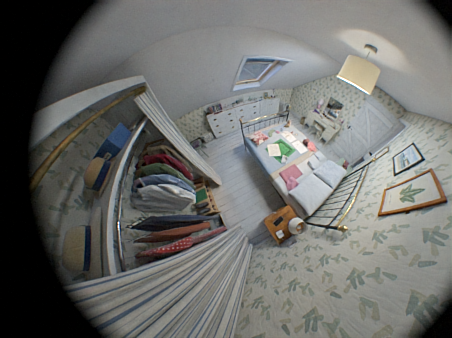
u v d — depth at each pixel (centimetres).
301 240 74.7
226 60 61.7
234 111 216.6
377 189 43.2
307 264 37.8
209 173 132.2
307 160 155.6
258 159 156.6
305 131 287.4
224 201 172.1
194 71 56.2
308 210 94.9
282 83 197.9
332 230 55.7
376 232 19.8
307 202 99.8
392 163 39.0
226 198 175.4
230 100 210.4
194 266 23.7
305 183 120.3
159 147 52.1
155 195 39.7
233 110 212.6
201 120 208.0
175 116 140.7
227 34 26.9
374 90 70.6
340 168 123.7
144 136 47.9
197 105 157.9
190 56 33.9
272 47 54.4
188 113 169.9
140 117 32.1
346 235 38.3
